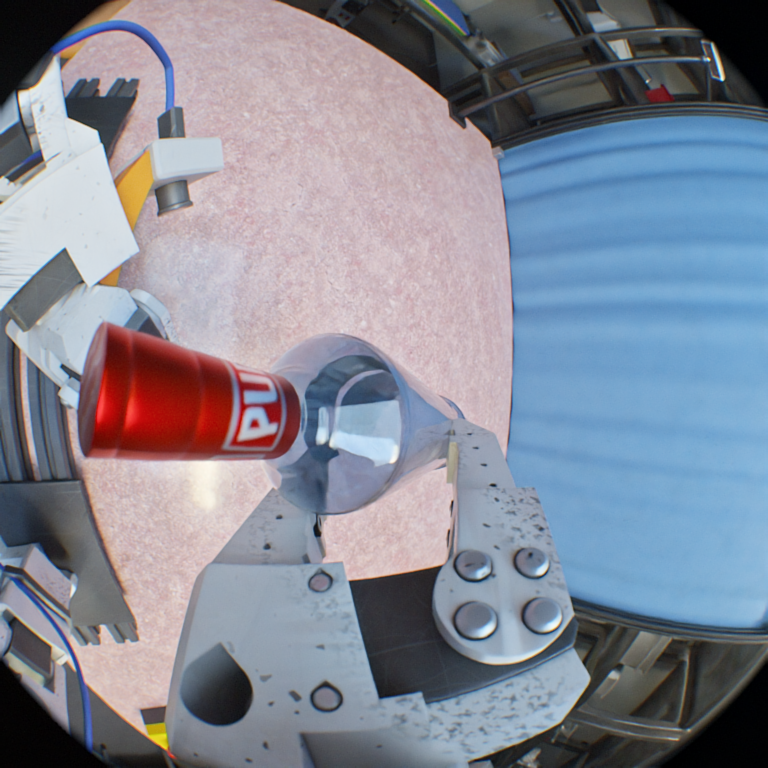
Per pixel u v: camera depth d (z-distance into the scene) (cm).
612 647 54.1
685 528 34.4
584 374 55.2
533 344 65.1
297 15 20.2
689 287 35.0
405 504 44.4
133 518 18.8
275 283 28.3
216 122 20.0
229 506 25.9
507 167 63.4
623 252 45.2
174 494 22.0
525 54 52.9
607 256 48.3
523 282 65.3
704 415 34.4
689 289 35.1
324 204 31.1
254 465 27.9
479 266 55.9
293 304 30.0
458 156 50.7
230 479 26.1
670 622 29.1
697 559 29.9
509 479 7.1
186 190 8.3
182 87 15.6
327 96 28.5
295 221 28.9
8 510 7.4
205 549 23.7
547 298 61.4
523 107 91.7
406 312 41.8
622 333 48.2
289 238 28.7
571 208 52.7
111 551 16.5
